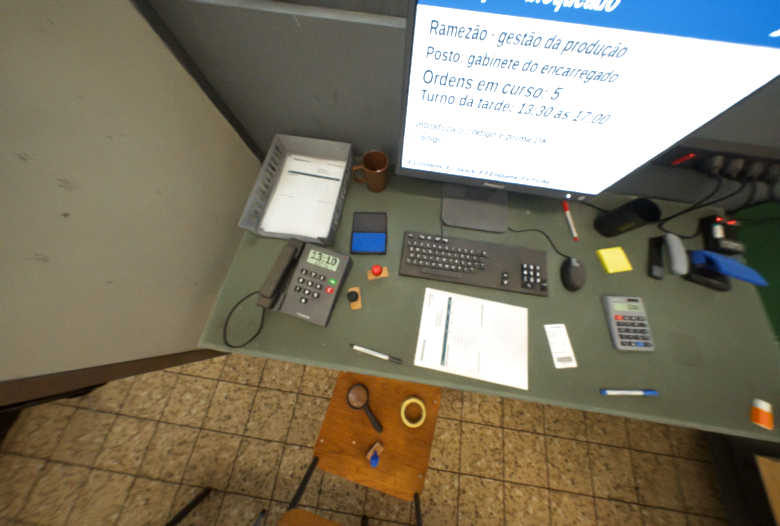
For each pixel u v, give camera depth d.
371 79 0.461
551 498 0.985
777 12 0.209
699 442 1.072
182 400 1.069
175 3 0.387
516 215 0.603
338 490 0.974
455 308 0.514
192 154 0.511
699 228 0.599
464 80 0.302
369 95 0.495
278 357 0.469
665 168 0.562
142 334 0.464
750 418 0.456
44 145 0.305
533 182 0.460
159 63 0.422
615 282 0.547
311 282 0.481
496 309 0.515
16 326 0.305
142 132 0.412
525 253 0.545
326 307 0.477
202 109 0.519
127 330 0.436
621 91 0.287
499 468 1.016
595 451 1.048
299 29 0.396
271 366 1.129
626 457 1.044
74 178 0.337
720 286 0.534
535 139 0.368
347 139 0.631
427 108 0.346
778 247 0.568
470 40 0.262
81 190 0.346
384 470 0.646
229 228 0.655
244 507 0.946
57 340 0.345
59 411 1.040
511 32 0.250
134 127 0.399
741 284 0.554
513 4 0.229
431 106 0.342
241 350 0.472
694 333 0.511
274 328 0.488
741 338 0.510
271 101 0.549
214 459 0.997
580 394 0.462
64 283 0.343
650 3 0.215
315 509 0.951
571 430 1.073
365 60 0.428
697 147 0.464
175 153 0.474
